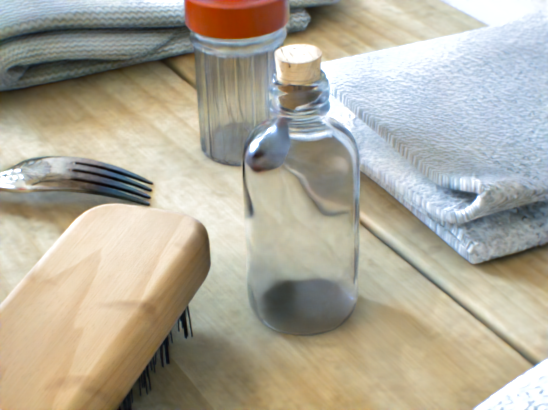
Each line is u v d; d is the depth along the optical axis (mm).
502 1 675
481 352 443
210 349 451
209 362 444
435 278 485
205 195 541
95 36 633
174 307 420
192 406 425
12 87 632
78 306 405
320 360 443
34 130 599
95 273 421
